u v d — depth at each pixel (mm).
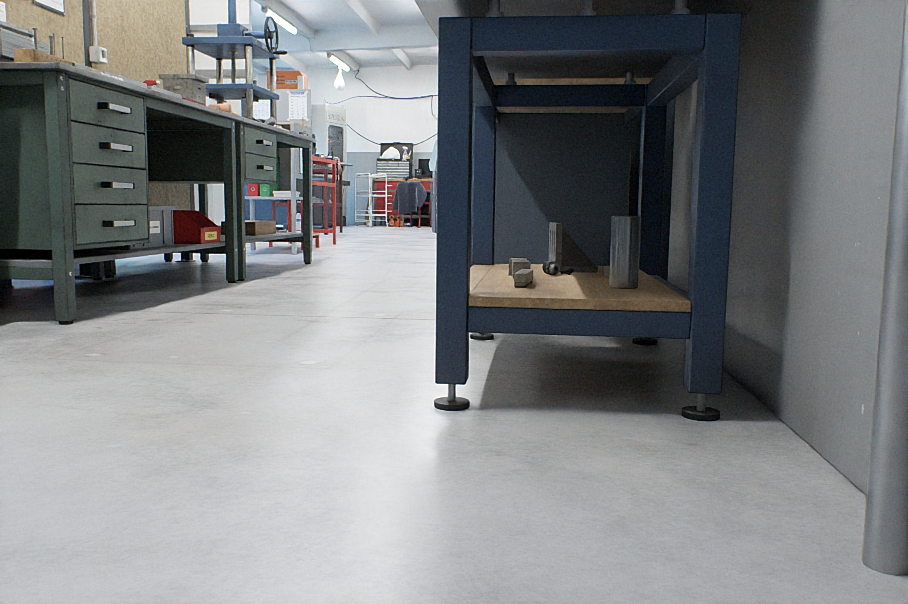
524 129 3584
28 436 1301
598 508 1019
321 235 9757
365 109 14638
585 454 1241
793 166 1408
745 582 822
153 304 2995
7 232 2509
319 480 1110
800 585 817
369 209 13493
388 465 1177
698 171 1402
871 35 1086
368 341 2242
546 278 1849
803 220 1347
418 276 4305
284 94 6331
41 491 1055
